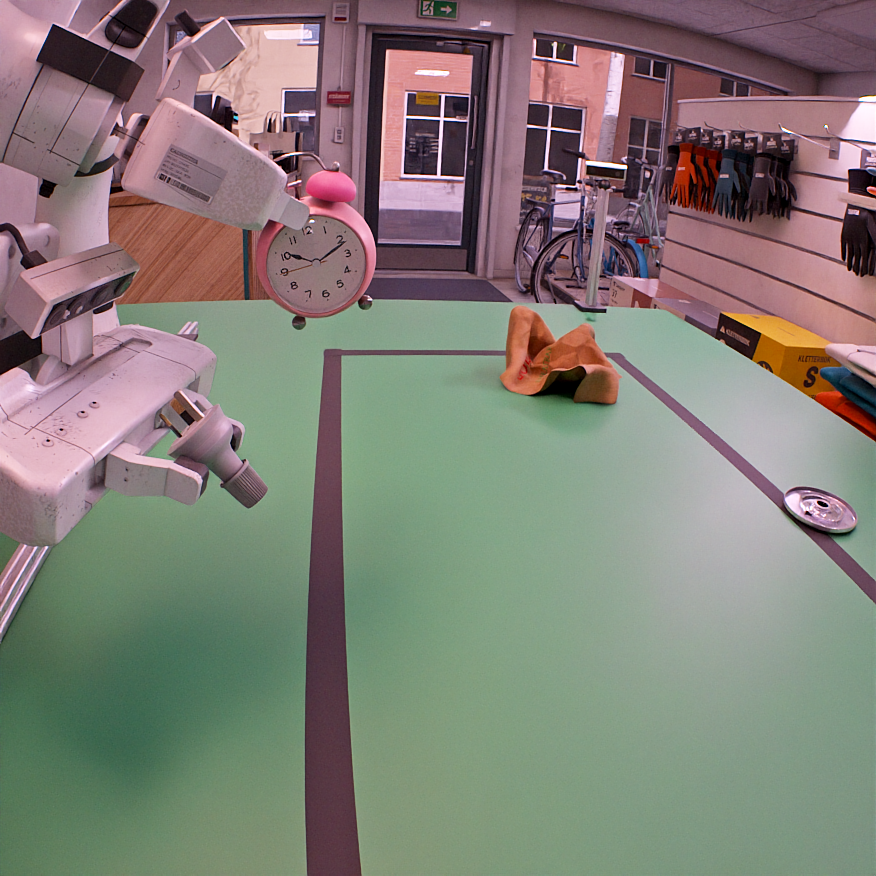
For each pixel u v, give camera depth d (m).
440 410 0.791
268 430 0.708
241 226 0.296
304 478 0.613
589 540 0.543
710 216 1.842
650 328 1.259
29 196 2.982
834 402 0.999
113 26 0.253
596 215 1.285
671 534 0.556
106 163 0.639
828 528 0.555
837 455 0.736
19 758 0.276
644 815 0.291
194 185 0.273
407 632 0.425
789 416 0.854
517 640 0.424
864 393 0.905
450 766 0.323
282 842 0.266
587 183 4.161
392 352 0.995
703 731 0.345
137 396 0.312
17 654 0.350
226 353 0.953
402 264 5.548
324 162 4.894
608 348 1.097
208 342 1.002
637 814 0.292
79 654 0.364
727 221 1.752
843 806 0.278
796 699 0.364
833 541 0.547
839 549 0.534
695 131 1.659
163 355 0.364
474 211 5.415
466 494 0.605
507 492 0.613
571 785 0.312
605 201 1.262
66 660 0.356
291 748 0.325
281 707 0.353
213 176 0.275
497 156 5.006
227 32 0.283
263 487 0.331
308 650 0.401
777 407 0.885
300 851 0.263
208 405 0.350
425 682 0.383
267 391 0.817
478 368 0.948
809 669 0.389
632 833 0.280
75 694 0.332
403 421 0.753
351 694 0.369
